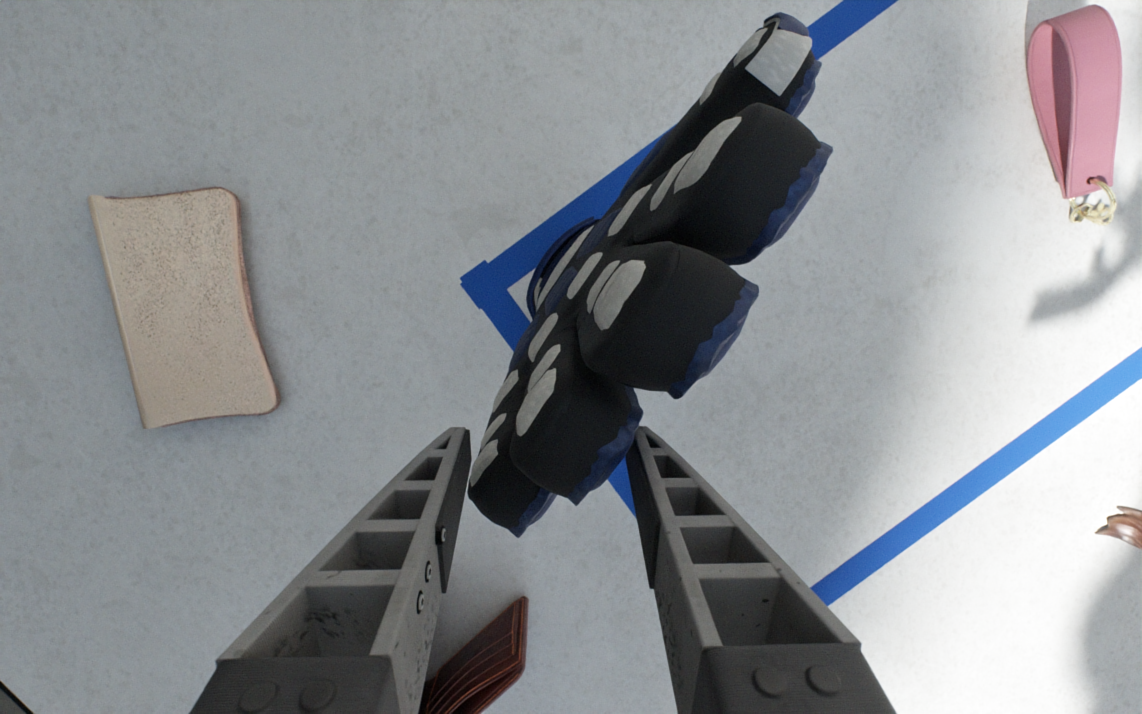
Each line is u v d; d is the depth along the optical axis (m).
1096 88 0.362
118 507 0.394
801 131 0.119
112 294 0.356
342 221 0.380
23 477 0.388
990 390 0.426
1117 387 0.433
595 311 0.125
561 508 0.416
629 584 0.427
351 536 0.106
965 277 0.414
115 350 0.381
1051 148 0.397
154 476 0.393
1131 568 0.454
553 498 0.164
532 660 0.430
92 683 0.410
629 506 0.419
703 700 0.082
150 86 0.361
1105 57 0.357
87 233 0.370
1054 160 0.396
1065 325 0.424
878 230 0.405
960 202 0.406
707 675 0.080
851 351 0.415
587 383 0.127
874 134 0.396
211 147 0.368
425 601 0.102
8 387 0.379
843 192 0.400
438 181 0.380
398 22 0.366
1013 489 0.438
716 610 0.100
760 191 0.116
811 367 0.415
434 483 0.124
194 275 0.361
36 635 0.402
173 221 0.356
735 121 0.121
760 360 0.411
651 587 0.120
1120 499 0.446
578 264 0.244
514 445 0.130
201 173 0.370
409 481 0.125
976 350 0.422
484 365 0.399
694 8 0.377
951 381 0.423
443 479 0.126
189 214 0.357
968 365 0.423
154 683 0.413
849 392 0.419
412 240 0.384
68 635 0.404
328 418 0.396
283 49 0.364
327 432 0.397
